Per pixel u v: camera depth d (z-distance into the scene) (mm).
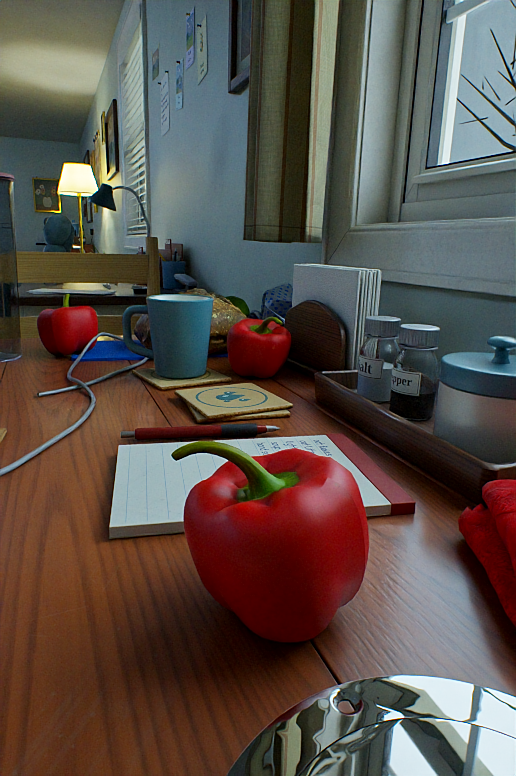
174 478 361
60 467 392
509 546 247
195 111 1783
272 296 926
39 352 786
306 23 822
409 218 869
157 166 2440
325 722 169
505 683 208
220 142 1555
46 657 214
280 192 866
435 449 385
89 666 210
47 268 1139
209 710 192
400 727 168
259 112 839
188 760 173
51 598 249
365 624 238
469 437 388
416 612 247
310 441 438
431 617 244
